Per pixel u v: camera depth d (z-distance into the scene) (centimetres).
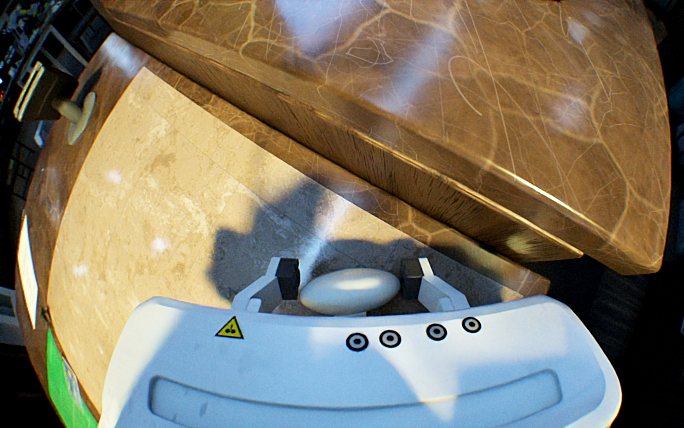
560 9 12.4
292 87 12.0
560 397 5.9
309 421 5.5
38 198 18.5
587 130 9.6
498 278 17.1
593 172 9.0
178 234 17.7
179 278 16.6
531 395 6.3
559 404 5.6
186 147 20.3
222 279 16.7
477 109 9.8
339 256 17.5
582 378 6.1
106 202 18.5
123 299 15.4
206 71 17.6
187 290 16.3
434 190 14.0
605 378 5.5
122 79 24.7
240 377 6.1
